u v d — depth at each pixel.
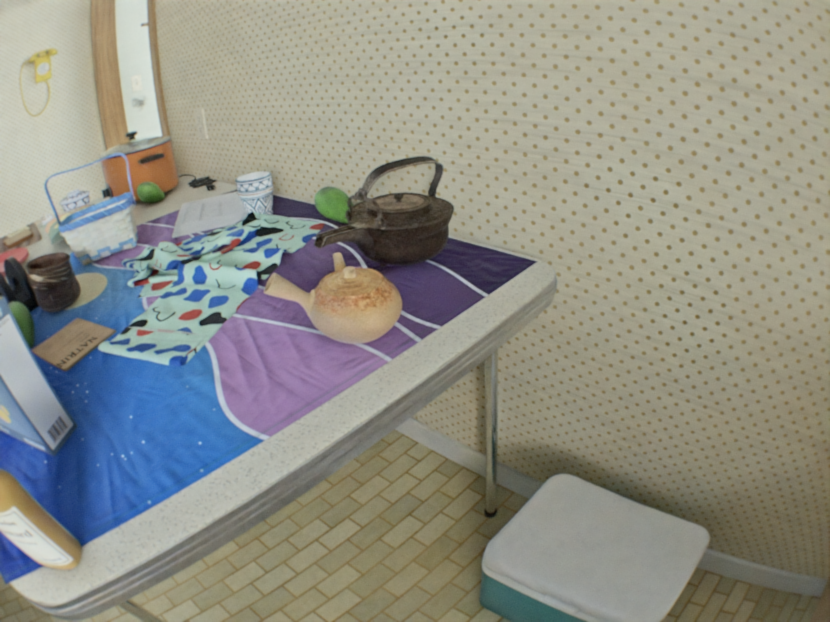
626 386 0.811
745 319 0.600
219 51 1.168
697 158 0.556
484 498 1.163
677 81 0.520
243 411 0.492
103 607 0.271
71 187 2.353
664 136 0.575
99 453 0.422
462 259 0.795
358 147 0.990
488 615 0.834
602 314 0.784
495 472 1.008
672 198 0.611
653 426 0.802
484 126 0.768
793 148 0.444
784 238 0.508
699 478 0.766
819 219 0.455
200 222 1.066
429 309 0.662
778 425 0.606
